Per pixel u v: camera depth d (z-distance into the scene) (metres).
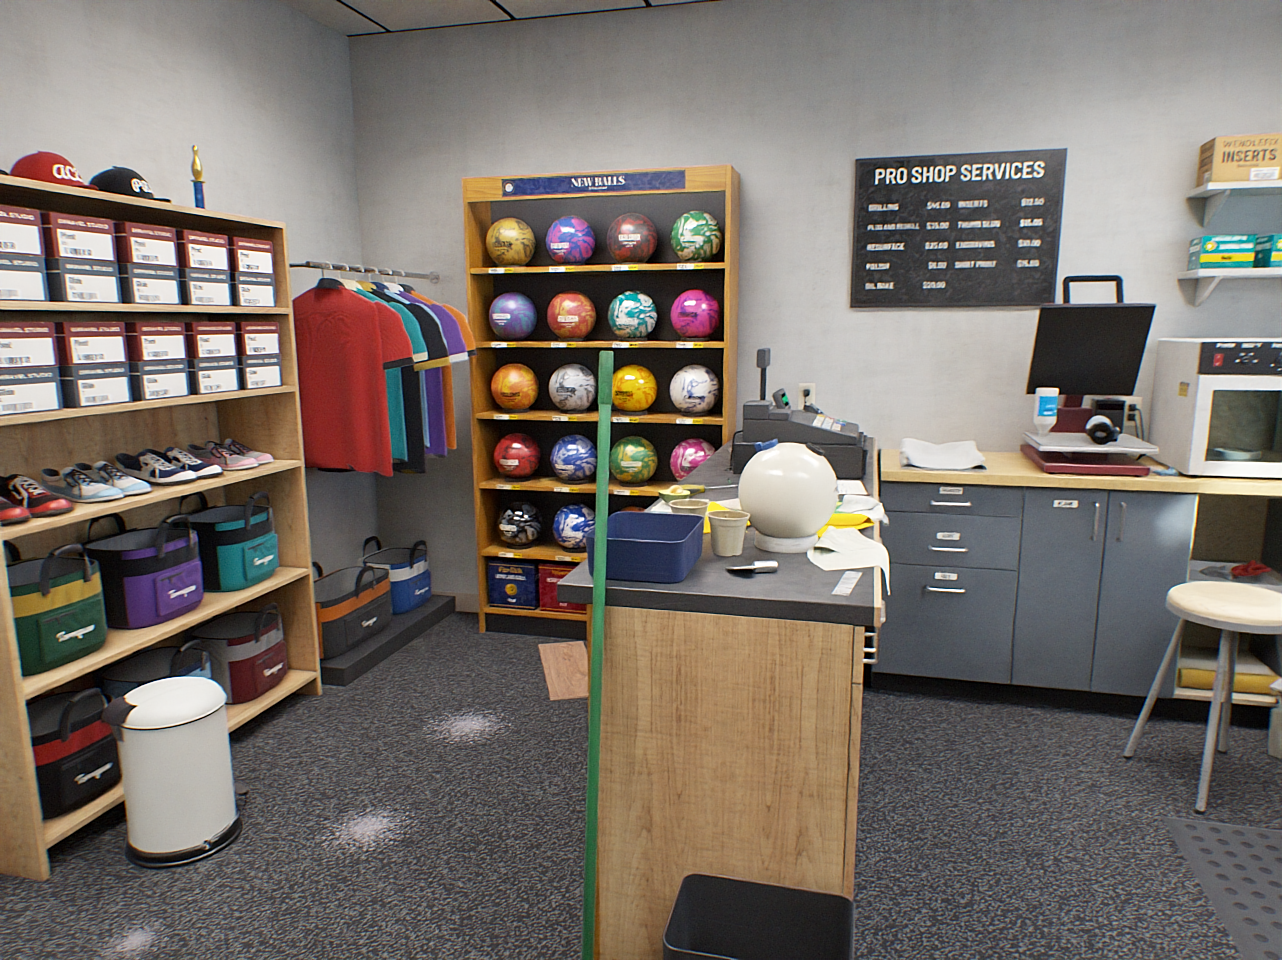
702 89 3.753
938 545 3.287
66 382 2.381
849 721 1.614
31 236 2.239
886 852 2.439
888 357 3.758
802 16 3.603
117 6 2.870
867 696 3.456
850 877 1.652
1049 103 3.435
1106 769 2.884
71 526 2.773
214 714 2.428
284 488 3.355
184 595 2.828
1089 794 2.732
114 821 2.612
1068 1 3.358
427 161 4.123
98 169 2.826
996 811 2.640
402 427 3.546
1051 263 3.517
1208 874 2.316
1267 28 3.215
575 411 3.950
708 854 1.716
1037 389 3.338
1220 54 3.266
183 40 3.146
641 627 1.666
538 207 4.008
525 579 4.109
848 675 1.580
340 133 4.084
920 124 3.564
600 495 1.641
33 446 2.635
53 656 2.381
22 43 2.559
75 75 2.731
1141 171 3.398
